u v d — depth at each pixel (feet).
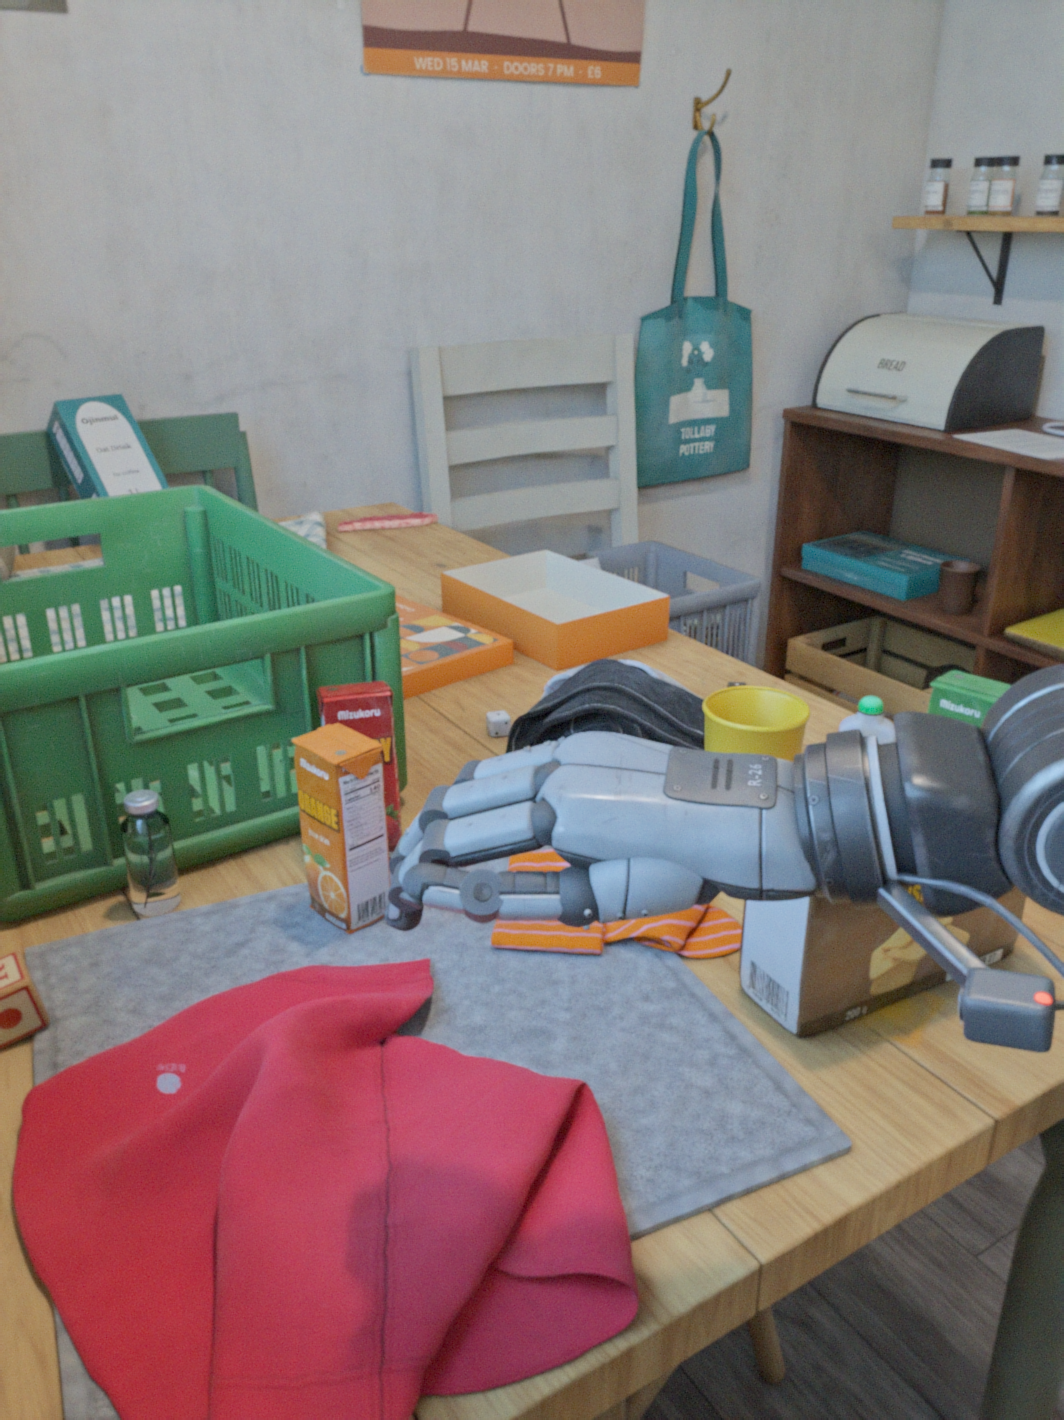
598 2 5.927
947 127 7.359
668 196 6.580
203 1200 1.684
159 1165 1.715
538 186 6.125
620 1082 1.921
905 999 2.139
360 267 5.754
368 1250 1.537
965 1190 4.792
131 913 2.407
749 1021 2.085
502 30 5.711
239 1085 1.774
